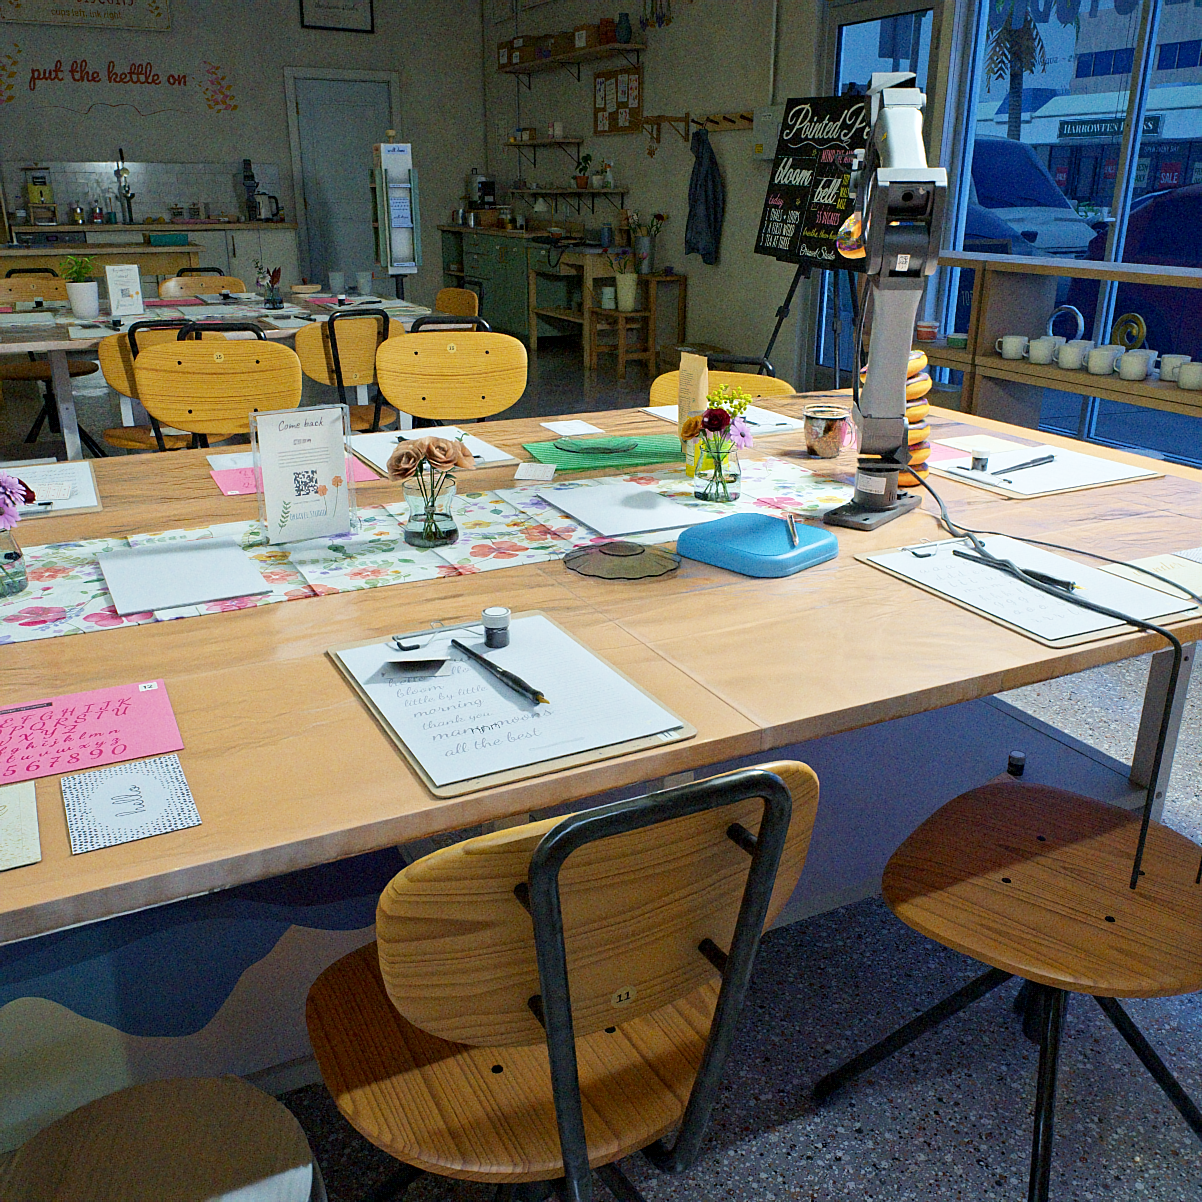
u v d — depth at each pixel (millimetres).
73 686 1078
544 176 9174
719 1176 1465
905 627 1228
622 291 7382
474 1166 959
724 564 1410
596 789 937
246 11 8971
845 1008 1765
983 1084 1617
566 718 1003
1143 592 1319
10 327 3739
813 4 5925
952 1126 1544
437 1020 848
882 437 1602
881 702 1058
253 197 8886
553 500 1689
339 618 1248
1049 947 1232
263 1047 1314
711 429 1640
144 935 1508
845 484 1806
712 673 1111
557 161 8918
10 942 1494
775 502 1705
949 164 5328
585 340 7845
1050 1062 1341
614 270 7766
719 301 7159
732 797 795
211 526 1574
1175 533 1563
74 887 771
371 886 1615
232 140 9217
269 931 1517
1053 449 2031
